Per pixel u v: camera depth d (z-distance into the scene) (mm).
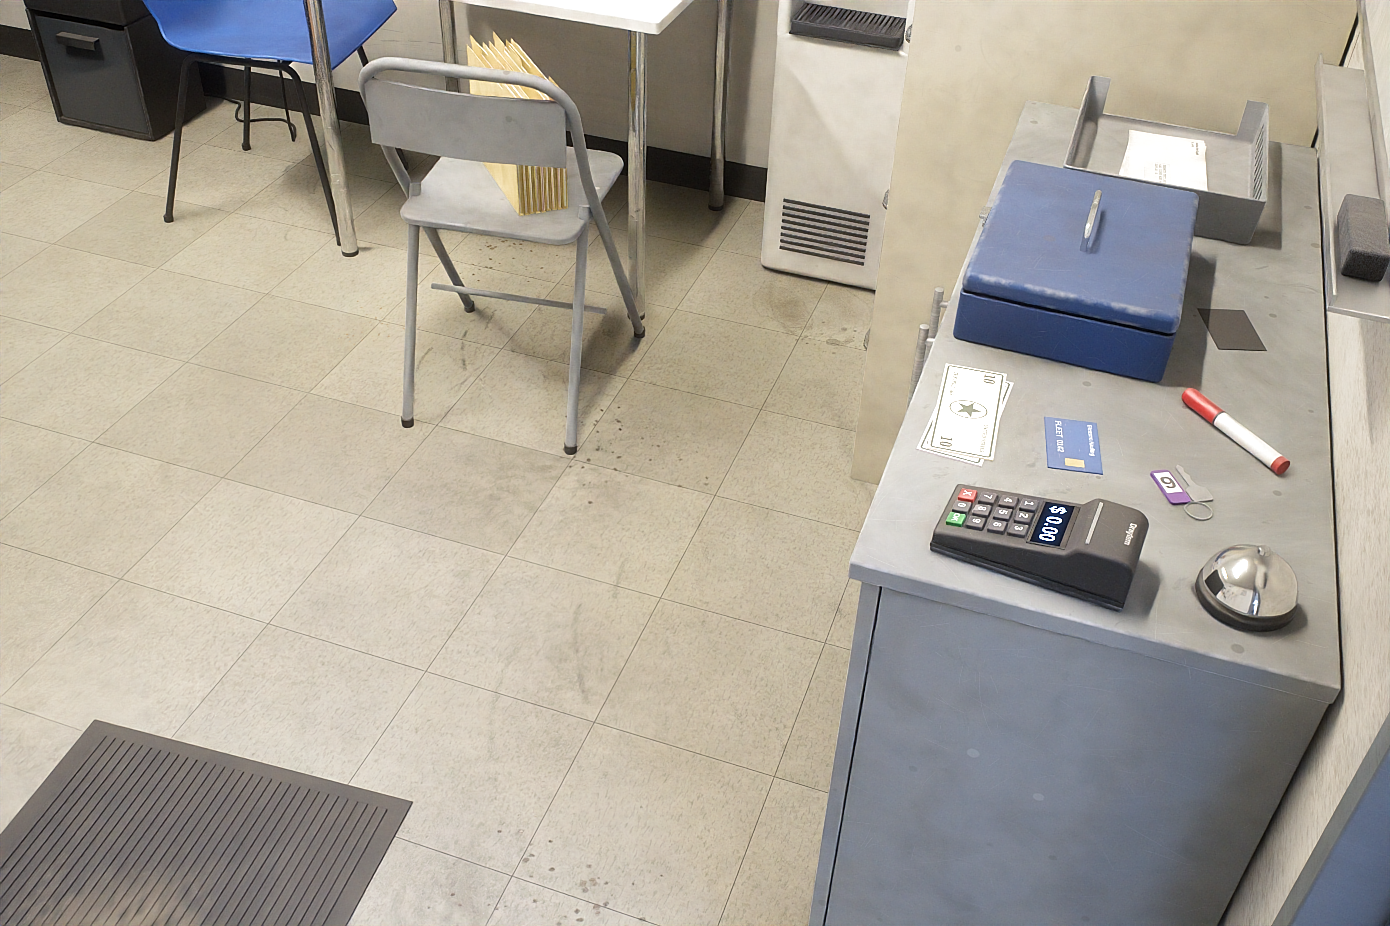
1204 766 1201
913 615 1211
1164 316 1371
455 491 2563
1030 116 1951
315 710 2127
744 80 3348
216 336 2950
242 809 1971
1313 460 1324
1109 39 1971
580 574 2394
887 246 2300
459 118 2258
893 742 1323
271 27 3205
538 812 1989
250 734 2085
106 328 2960
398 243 3299
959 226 2232
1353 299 1167
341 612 2299
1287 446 1340
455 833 1955
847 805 1407
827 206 3076
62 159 3590
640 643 2266
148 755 2042
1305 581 1184
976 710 1257
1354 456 1262
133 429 2679
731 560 2436
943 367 1430
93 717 2100
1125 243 1485
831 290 3194
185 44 3046
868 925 1524
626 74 3449
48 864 1884
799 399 2839
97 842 1915
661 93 3448
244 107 3567
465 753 2070
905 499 1254
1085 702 1204
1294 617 1148
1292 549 1217
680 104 3449
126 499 2511
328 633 2259
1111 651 1157
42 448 2622
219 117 3829
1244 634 1130
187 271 3161
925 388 1398
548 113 2233
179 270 3164
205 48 3033
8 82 3968
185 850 1909
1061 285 1408
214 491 2538
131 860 1893
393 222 3381
